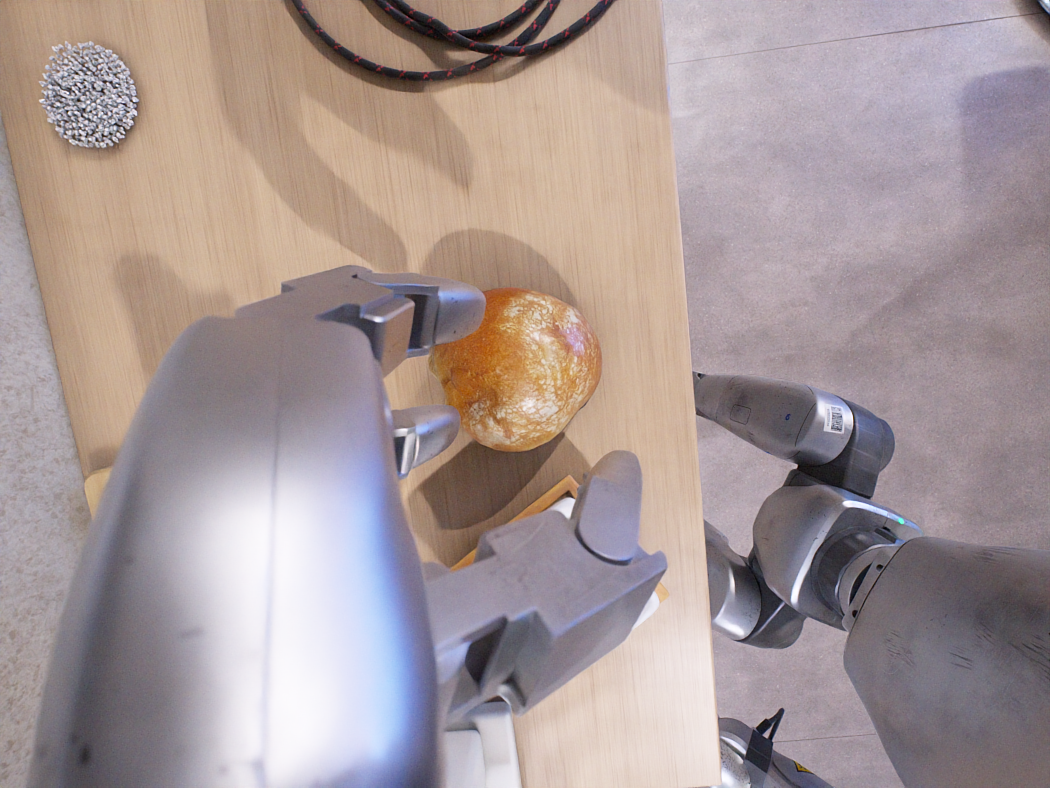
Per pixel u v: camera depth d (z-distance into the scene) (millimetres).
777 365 1129
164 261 273
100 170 268
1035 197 1059
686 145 1077
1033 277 1081
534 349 210
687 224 1098
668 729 296
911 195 1070
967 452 1136
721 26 1043
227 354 63
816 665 1218
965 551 273
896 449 1142
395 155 260
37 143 267
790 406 477
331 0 252
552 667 75
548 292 266
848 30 1034
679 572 283
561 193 259
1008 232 1071
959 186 1063
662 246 260
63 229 273
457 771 255
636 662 291
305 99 259
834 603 376
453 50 252
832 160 1068
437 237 265
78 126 262
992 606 241
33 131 267
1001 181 1058
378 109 258
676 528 280
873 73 1042
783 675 1225
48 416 279
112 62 255
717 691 1238
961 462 1139
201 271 272
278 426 55
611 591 78
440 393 276
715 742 296
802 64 1046
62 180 269
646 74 250
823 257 1094
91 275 275
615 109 253
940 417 1128
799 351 1123
